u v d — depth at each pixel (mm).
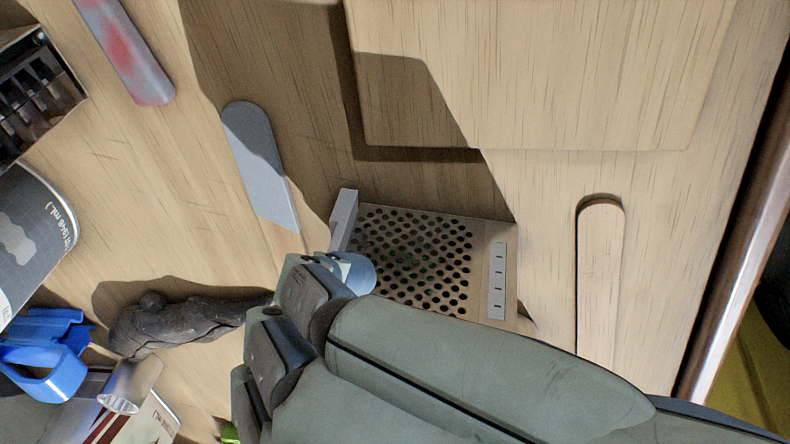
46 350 417
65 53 272
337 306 97
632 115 232
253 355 123
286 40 248
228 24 247
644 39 210
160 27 253
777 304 1430
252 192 312
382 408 86
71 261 398
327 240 337
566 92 230
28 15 260
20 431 537
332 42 245
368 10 219
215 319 389
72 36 265
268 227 331
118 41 248
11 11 260
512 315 256
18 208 319
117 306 431
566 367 78
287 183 308
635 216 285
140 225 356
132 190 334
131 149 310
